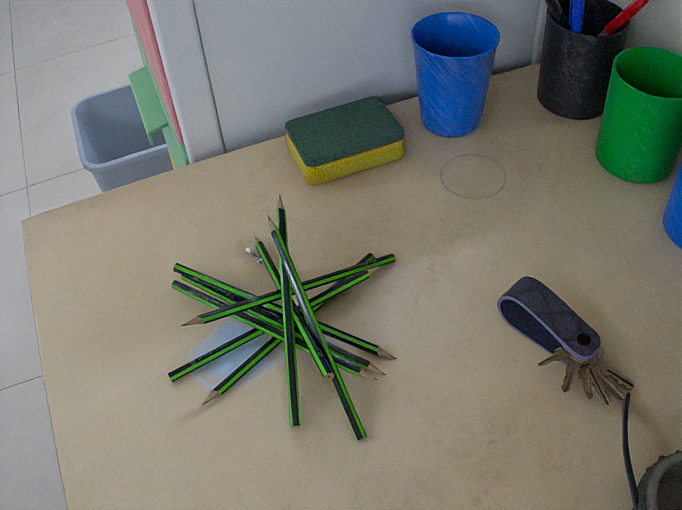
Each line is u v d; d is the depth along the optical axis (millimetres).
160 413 500
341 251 591
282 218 544
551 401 490
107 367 527
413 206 621
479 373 509
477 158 658
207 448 480
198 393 509
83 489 463
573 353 492
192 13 583
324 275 546
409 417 489
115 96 1423
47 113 1981
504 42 744
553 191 625
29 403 1355
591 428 475
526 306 504
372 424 487
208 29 604
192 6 579
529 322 532
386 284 566
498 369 510
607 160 630
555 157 654
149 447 482
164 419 496
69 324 555
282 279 524
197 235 611
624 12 617
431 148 670
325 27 648
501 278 564
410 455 470
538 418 482
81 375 523
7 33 2314
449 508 444
